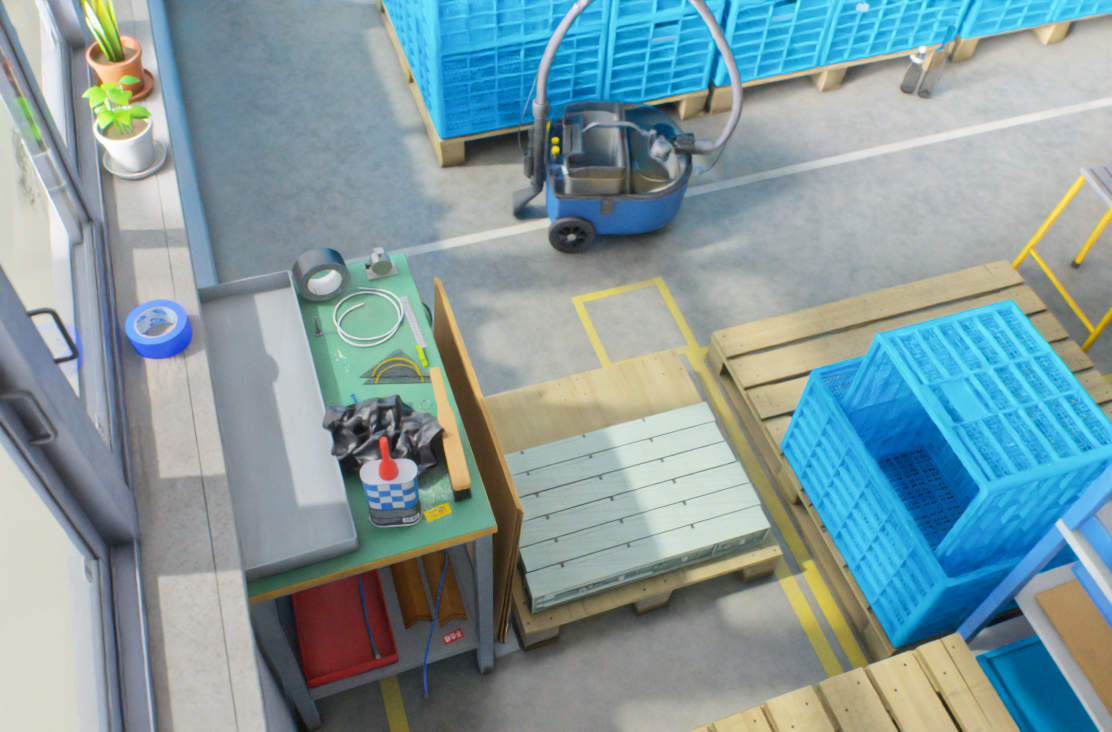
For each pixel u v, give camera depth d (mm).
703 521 2626
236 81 3998
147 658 1593
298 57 4111
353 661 2374
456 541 1936
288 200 3603
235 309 2244
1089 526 1833
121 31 2623
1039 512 2288
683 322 3332
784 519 2889
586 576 2515
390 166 3739
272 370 2145
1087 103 4149
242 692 1590
